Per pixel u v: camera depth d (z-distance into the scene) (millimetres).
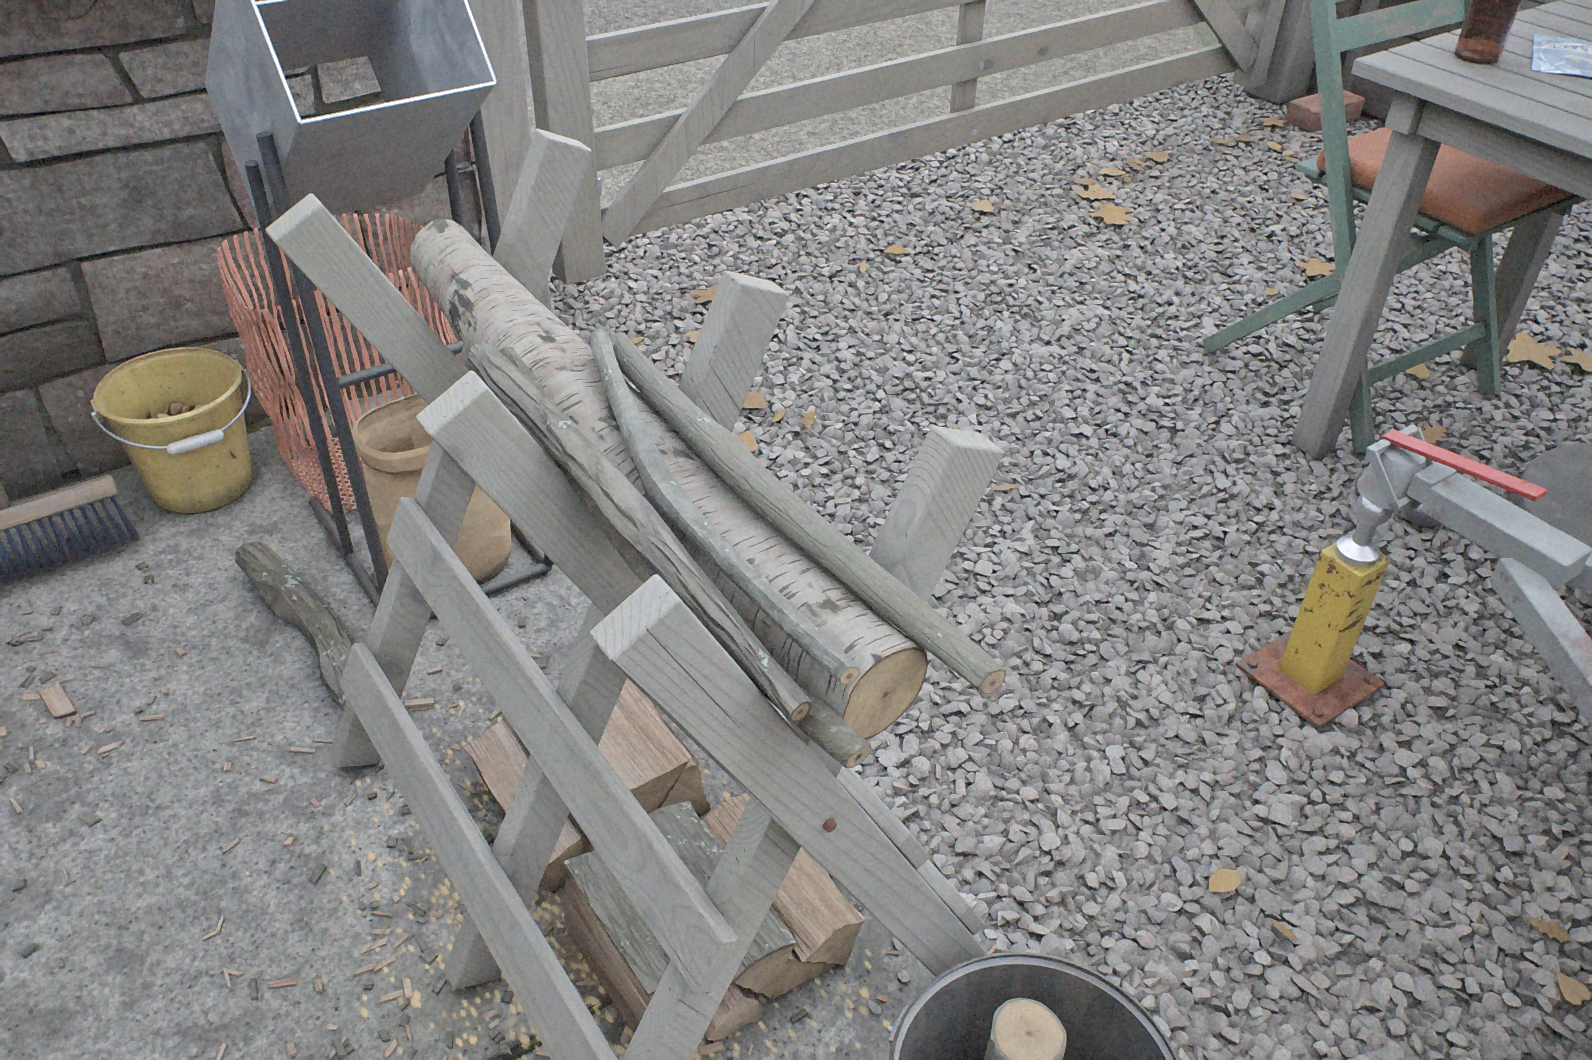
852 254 3081
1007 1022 1301
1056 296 2938
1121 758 1873
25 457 2272
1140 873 1704
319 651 1932
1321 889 1696
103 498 2111
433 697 1926
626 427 1136
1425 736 1906
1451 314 2896
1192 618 2094
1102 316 2866
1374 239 2181
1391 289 2983
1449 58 2035
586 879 1521
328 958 1583
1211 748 1887
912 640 980
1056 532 2268
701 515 1043
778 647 999
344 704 1863
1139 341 2802
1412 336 2832
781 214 3242
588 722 1399
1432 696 1966
